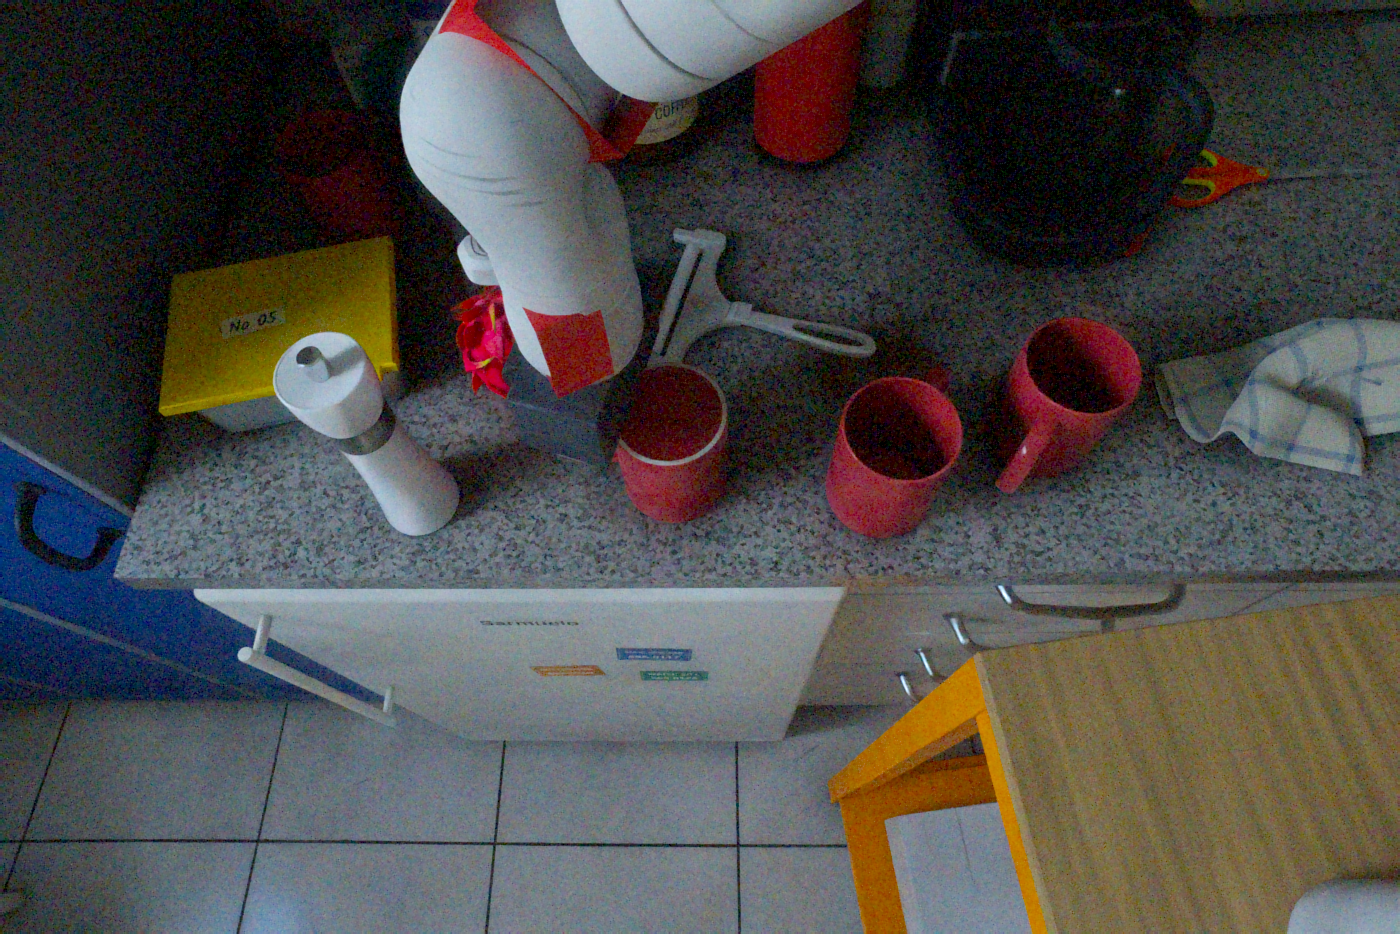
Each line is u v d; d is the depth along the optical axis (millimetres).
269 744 1436
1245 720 530
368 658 851
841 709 1429
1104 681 544
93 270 620
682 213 760
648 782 1387
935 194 759
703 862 1330
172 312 646
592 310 404
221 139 783
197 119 747
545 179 292
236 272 662
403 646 803
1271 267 709
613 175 784
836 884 1308
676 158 791
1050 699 540
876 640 926
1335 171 747
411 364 696
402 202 765
